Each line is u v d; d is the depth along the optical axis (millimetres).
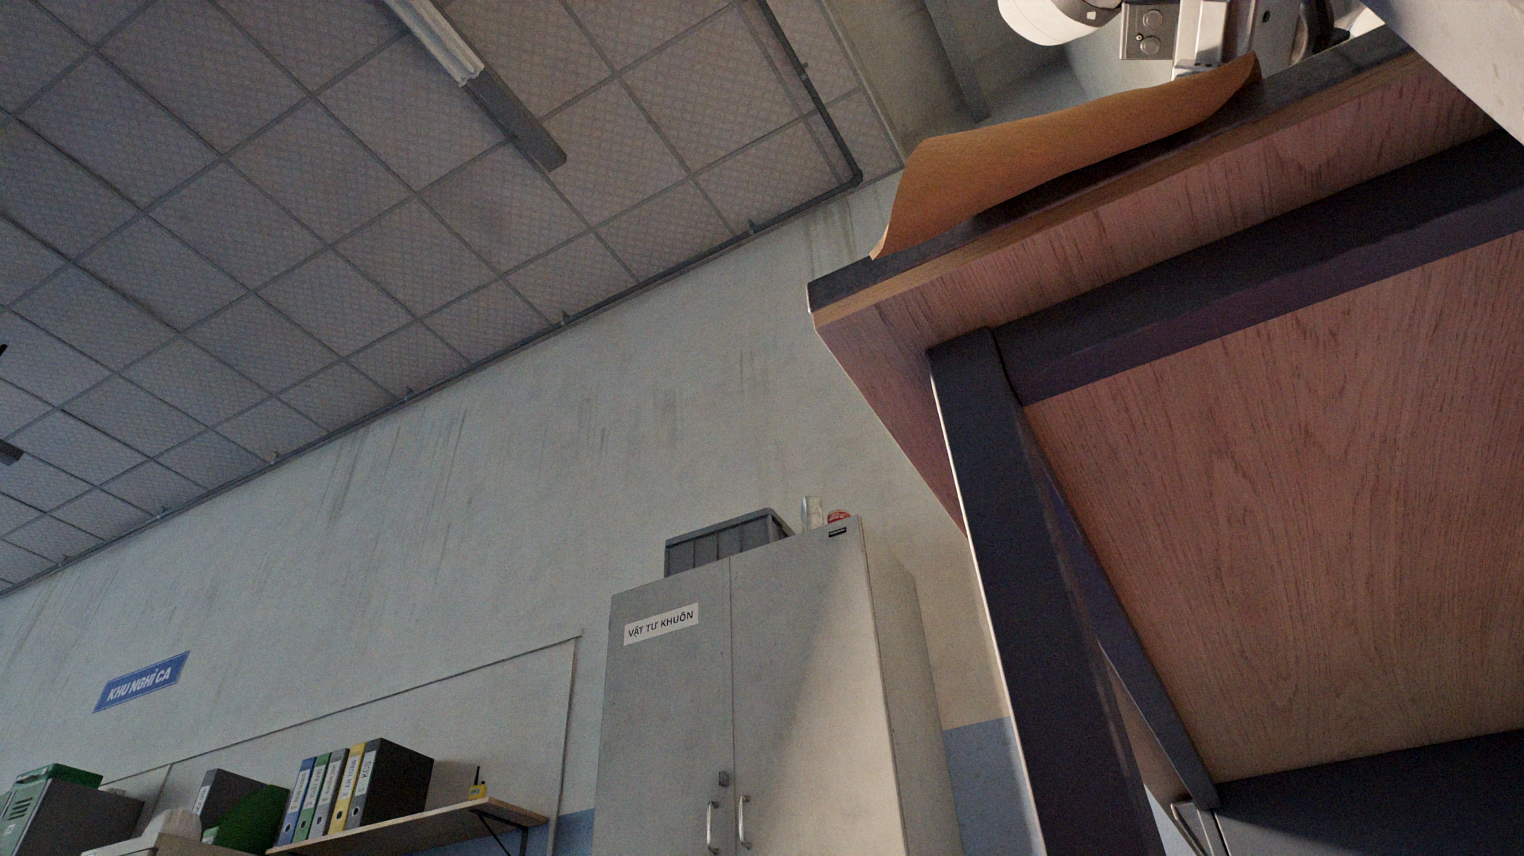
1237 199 430
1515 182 385
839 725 2160
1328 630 808
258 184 4055
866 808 2007
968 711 2467
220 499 5860
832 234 4079
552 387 4557
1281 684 904
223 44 3552
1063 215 441
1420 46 260
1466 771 1032
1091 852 317
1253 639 818
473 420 4773
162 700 4748
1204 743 1034
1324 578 731
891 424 556
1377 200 414
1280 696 929
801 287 3969
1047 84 3901
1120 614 704
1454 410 564
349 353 4917
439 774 3377
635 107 3814
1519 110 225
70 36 3507
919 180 417
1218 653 839
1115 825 318
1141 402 547
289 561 4913
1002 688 2456
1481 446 595
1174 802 1216
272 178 4033
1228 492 628
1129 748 353
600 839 2321
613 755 2457
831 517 2626
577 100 3776
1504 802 1000
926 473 598
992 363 471
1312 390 544
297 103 3749
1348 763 1094
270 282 4498
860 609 2320
